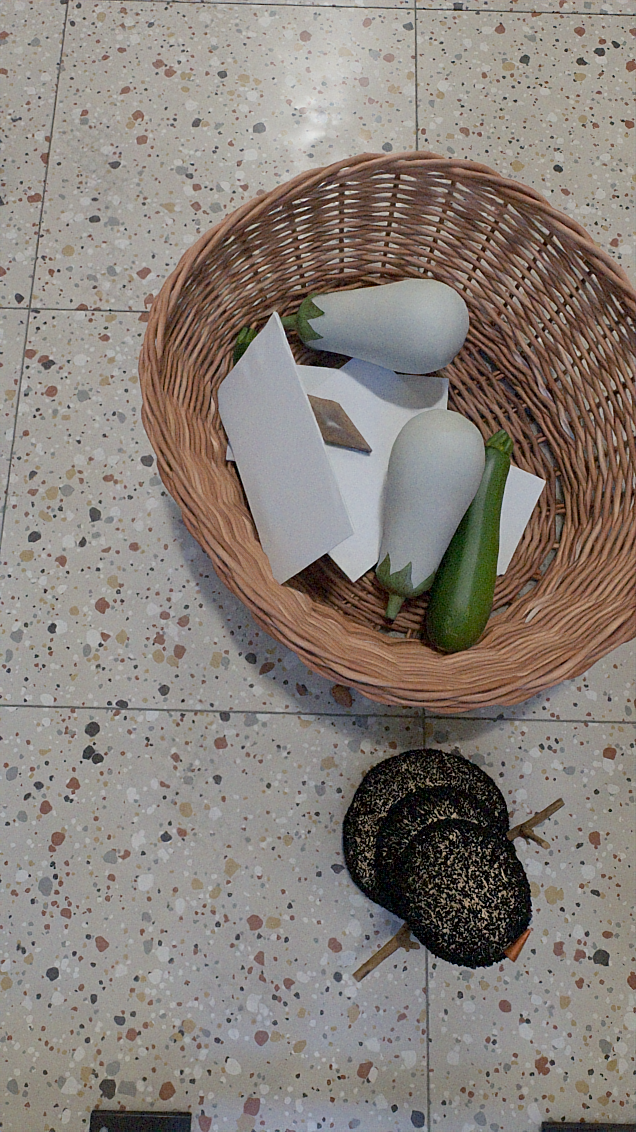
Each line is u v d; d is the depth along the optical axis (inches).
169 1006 17.76
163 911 18.25
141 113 23.72
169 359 17.16
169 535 20.48
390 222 19.35
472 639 17.65
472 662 17.09
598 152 23.52
